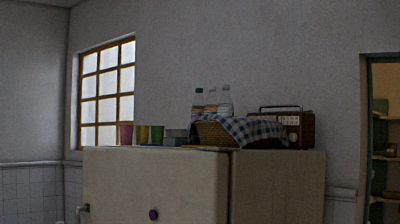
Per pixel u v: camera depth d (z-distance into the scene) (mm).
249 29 1726
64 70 2983
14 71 2704
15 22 2641
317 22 1470
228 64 1837
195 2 1952
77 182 2924
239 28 1767
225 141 1168
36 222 2956
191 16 1982
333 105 1468
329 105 1481
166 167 1117
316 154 1338
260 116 1433
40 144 2925
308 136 1320
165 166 1120
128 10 2369
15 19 2637
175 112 2125
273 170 1162
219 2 1836
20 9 2648
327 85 1477
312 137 1335
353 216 1433
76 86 2957
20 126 2797
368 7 1291
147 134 1538
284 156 1196
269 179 1152
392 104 2939
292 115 1318
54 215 3057
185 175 1065
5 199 2767
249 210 1101
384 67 2947
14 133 2771
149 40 2239
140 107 2337
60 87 2980
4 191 2756
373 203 3126
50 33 2853
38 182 2940
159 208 1151
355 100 1395
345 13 1369
